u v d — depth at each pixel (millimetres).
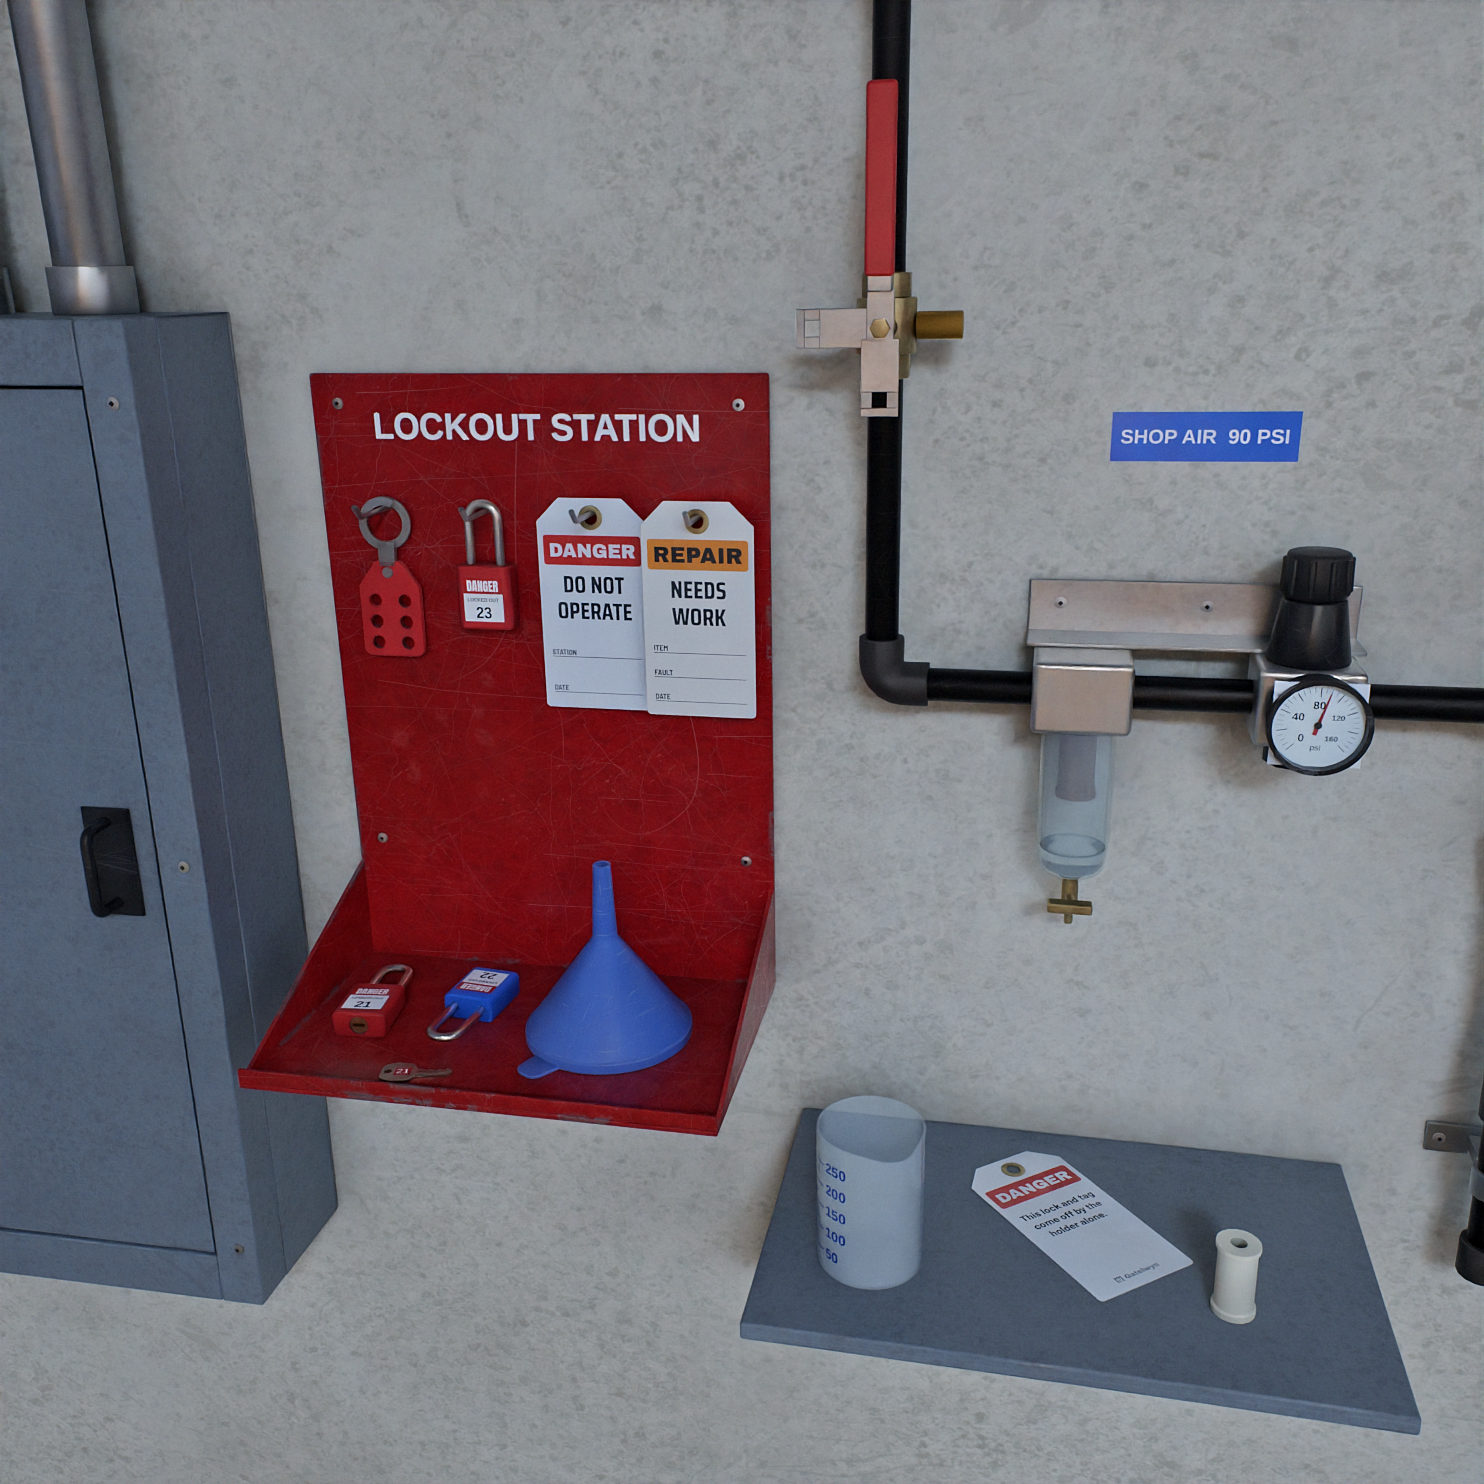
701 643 977
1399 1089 1001
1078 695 885
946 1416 1165
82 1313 1327
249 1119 1078
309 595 1057
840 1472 1205
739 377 937
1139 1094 1043
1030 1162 1029
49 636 970
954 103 867
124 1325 1321
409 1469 1304
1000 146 869
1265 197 849
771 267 918
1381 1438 1088
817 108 884
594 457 974
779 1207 987
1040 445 918
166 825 995
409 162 945
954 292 900
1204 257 865
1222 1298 877
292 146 958
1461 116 817
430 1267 1228
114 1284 1137
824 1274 922
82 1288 1318
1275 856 968
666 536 959
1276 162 842
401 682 1056
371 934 1128
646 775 1039
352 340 990
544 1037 974
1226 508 906
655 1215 1164
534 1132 1163
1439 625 902
